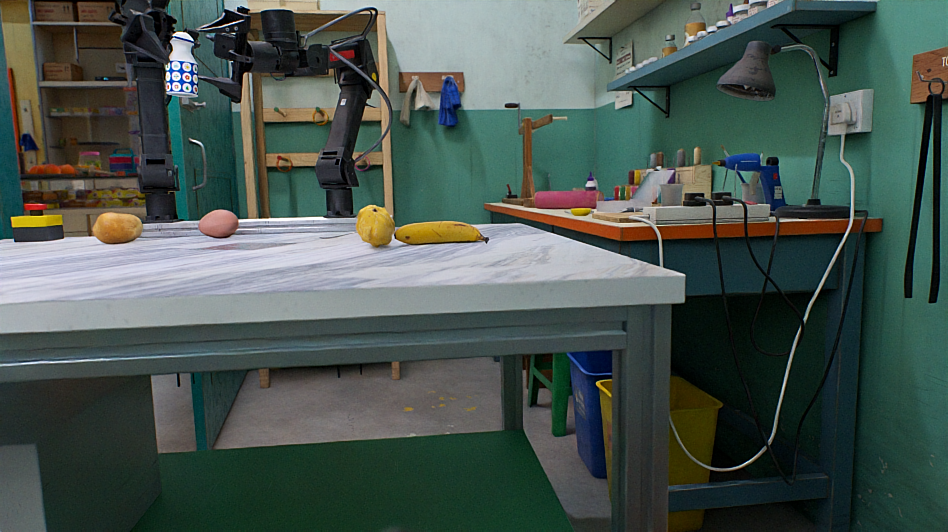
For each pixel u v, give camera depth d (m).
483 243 1.063
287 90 2.861
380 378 2.817
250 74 2.831
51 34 6.097
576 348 0.664
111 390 1.097
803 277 1.326
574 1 2.980
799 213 1.320
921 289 1.209
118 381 1.147
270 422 2.316
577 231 1.602
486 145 3.010
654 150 2.396
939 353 1.175
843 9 1.280
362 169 2.948
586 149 3.077
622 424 0.694
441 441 1.520
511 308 0.641
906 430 1.259
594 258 0.819
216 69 2.533
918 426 1.229
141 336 0.613
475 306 0.636
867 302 1.348
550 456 1.972
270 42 1.204
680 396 1.678
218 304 0.607
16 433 0.908
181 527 1.158
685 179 2.008
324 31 2.850
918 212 1.149
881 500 1.332
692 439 1.484
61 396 1.070
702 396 1.569
